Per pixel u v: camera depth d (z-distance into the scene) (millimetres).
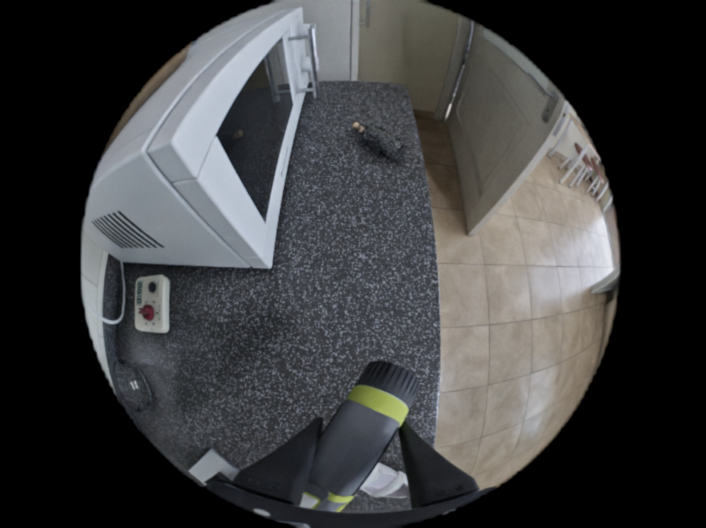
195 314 341
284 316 344
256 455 273
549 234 1395
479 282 1288
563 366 1092
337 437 115
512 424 1004
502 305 1245
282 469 78
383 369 147
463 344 1183
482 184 1171
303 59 382
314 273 364
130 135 120
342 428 119
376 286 359
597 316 1179
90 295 234
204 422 284
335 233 384
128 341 315
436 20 780
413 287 359
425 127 1650
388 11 785
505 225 1403
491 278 1294
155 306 320
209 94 135
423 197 406
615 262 1341
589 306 1215
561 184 1565
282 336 335
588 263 1330
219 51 160
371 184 412
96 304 260
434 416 298
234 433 283
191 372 311
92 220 172
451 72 1211
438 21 785
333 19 377
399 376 143
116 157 113
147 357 310
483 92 989
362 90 503
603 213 1526
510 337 1185
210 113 147
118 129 120
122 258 326
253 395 307
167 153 119
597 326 1150
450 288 1278
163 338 325
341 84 512
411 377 146
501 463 893
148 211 184
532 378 1094
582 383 995
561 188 1549
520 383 1092
